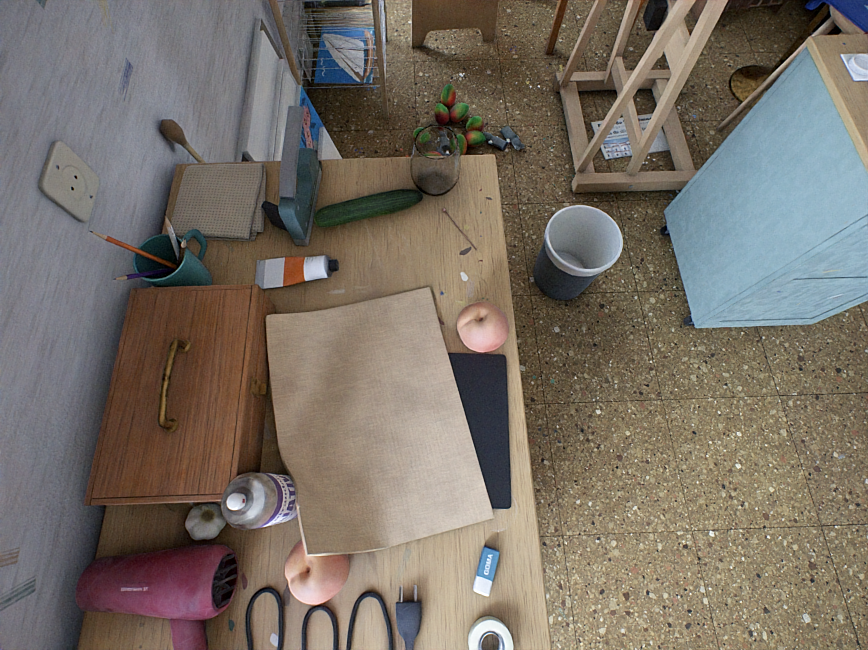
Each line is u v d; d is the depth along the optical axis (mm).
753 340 1553
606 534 1334
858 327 1570
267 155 1281
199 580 519
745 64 2028
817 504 1363
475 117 1803
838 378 1504
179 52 907
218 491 552
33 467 536
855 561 1307
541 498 1371
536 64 2030
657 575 1295
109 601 529
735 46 2069
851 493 1374
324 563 531
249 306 642
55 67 588
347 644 561
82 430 615
